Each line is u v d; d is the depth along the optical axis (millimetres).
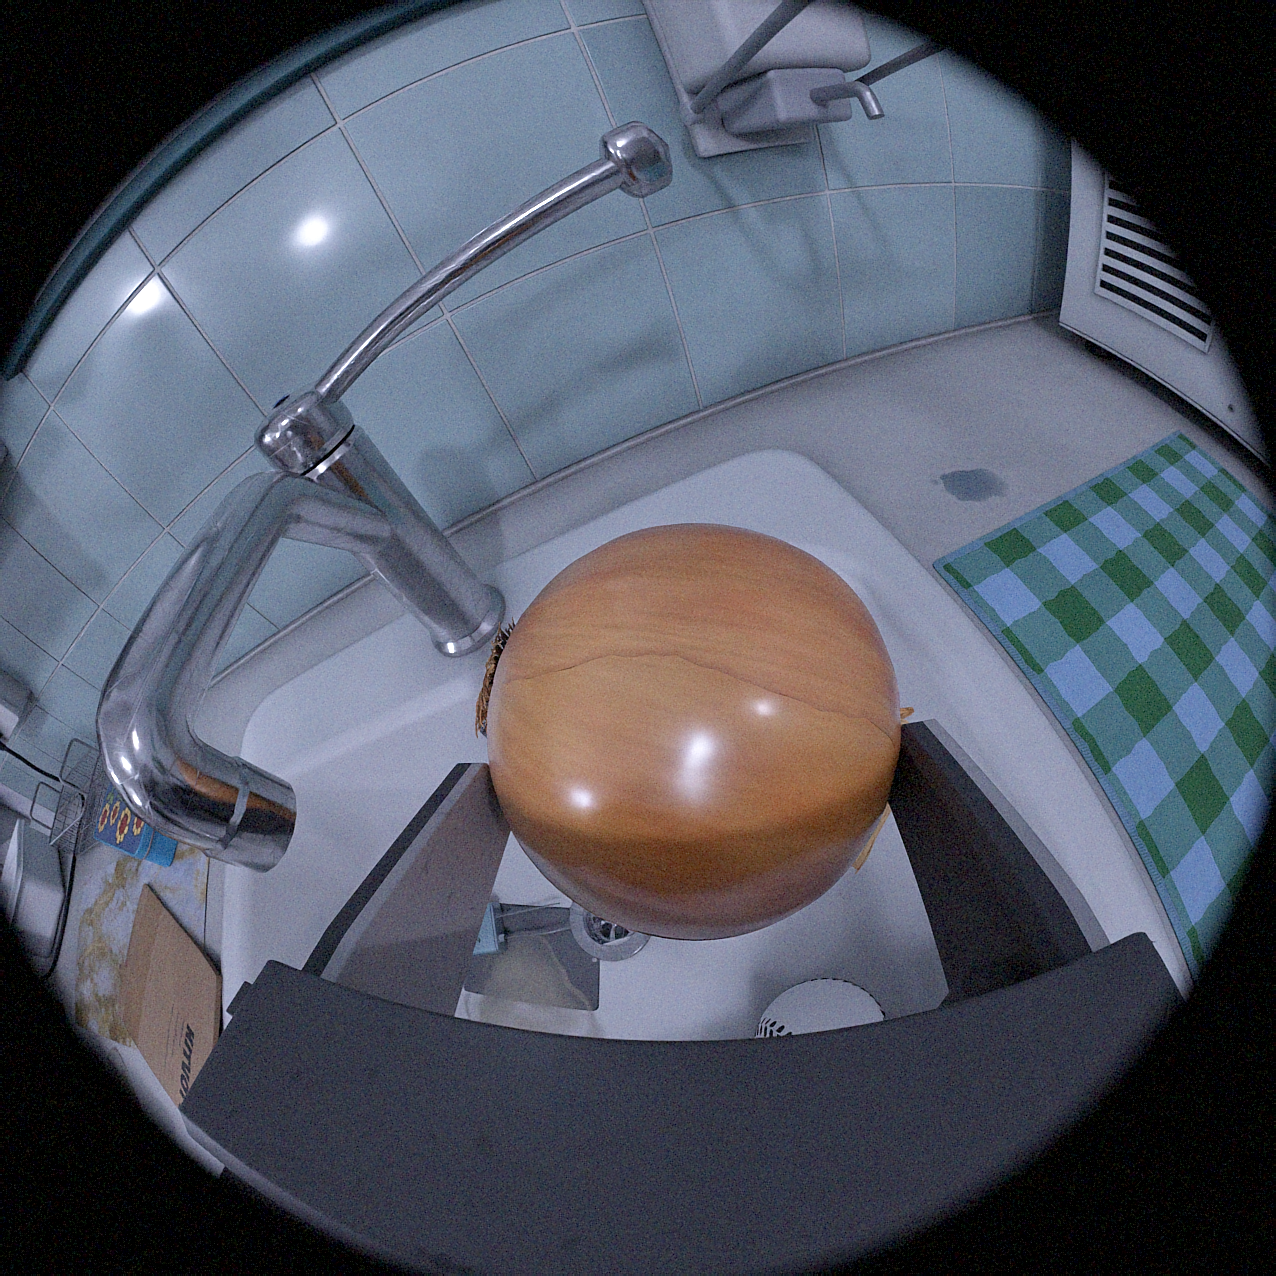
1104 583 166
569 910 292
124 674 60
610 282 259
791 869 63
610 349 296
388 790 297
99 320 140
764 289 282
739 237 249
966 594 196
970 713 161
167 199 114
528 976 269
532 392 306
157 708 63
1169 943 72
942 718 178
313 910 260
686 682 63
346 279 207
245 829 74
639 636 68
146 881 266
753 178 215
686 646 65
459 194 191
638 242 241
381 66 112
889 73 106
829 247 261
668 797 61
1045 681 158
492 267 232
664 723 62
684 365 319
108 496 225
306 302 207
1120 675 142
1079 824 116
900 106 165
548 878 83
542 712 72
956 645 177
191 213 130
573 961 270
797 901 68
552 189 120
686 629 66
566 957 272
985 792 57
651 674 65
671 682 63
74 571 245
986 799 55
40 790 399
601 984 256
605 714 65
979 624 186
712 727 61
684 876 63
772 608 67
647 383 323
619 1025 237
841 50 100
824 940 232
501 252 135
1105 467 200
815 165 209
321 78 104
